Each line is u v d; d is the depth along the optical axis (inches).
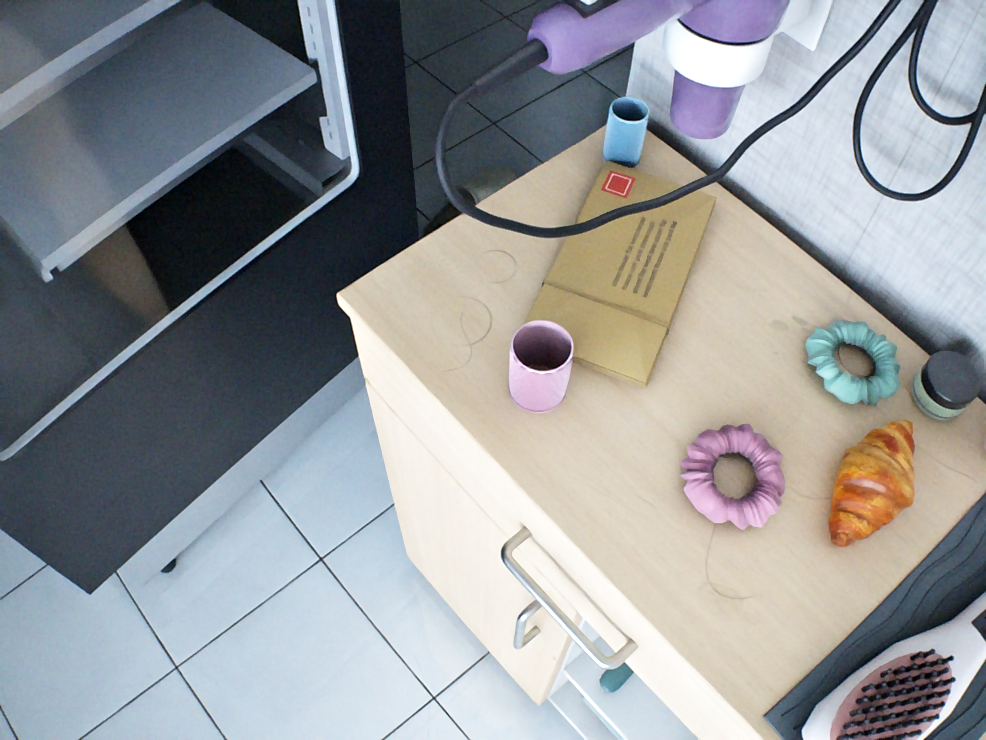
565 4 17.07
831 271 30.30
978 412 26.43
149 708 48.59
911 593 23.11
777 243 29.92
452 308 28.10
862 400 26.45
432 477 33.80
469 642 51.60
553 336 25.41
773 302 28.54
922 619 22.70
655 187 30.43
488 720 49.11
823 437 25.87
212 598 52.49
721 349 27.49
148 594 52.42
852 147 26.17
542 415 26.10
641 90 32.79
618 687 39.28
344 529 55.26
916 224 25.83
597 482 24.97
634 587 23.32
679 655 22.35
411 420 31.09
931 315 27.47
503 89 77.80
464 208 17.74
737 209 30.72
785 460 25.44
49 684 48.90
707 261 29.39
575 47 17.11
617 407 26.29
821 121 26.57
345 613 52.33
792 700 21.56
